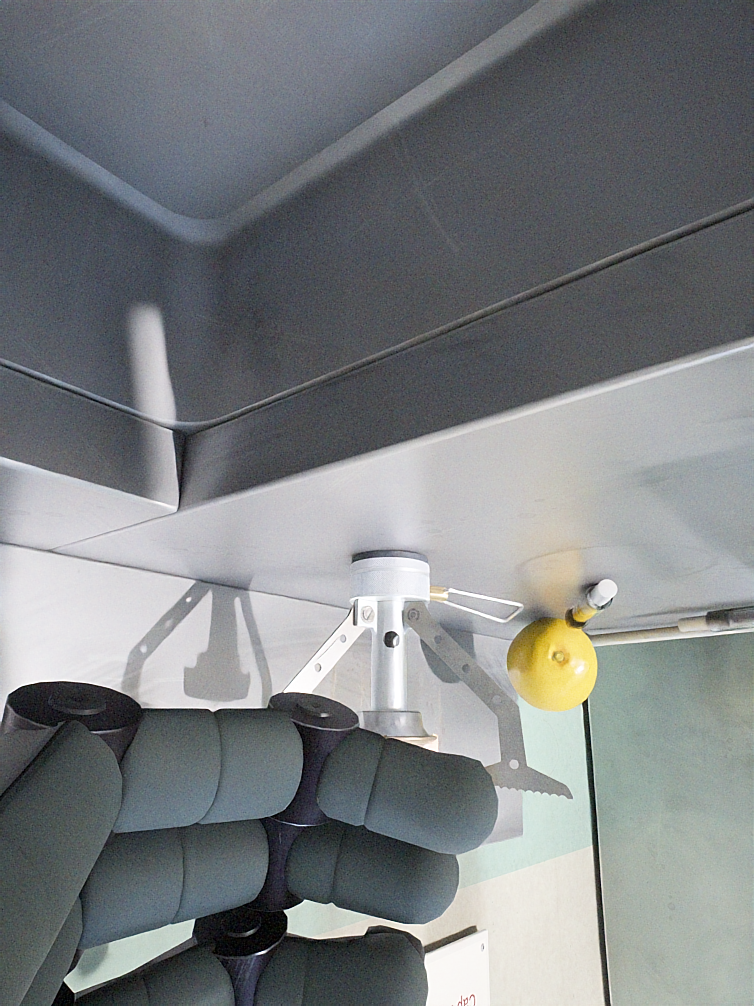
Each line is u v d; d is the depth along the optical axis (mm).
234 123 216
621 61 166
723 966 614
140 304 244
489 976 528
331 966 97
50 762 64
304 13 183
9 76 203
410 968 98
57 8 184
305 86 203
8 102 211
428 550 292
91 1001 87
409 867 99
